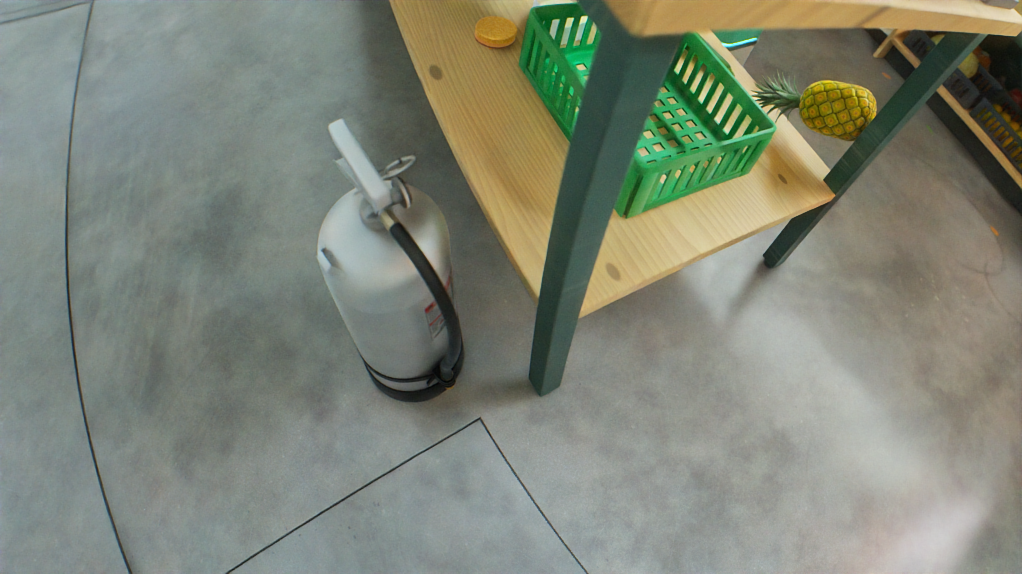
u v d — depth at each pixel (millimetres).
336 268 431
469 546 663
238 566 397
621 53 343
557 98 812
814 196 1067
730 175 937
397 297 488
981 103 2215
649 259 773
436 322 598
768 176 1020
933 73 874
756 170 1010
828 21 420
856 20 450
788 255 1310
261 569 421
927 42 2239
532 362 781
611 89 366
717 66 924
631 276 740
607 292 705
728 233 889
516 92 772
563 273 549
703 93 1041
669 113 955
